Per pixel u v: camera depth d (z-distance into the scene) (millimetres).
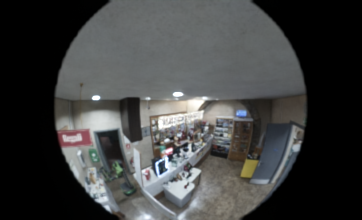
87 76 323
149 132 3385
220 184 2036
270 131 1457
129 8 74
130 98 1904
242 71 433
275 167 1066
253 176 1550
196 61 380
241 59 298
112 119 2250
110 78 483
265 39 121
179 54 317
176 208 1241
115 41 168
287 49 86
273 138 1360
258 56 229
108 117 2142
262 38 125
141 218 679
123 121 2223
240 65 360
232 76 558
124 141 2512
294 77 214
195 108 5049
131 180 2151
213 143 4262
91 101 1674
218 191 1734
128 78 562
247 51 226
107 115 2117
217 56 315
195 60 370
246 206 708
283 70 230
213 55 311
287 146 937
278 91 800
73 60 123
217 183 2123
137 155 1401
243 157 2988
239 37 168
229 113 4258
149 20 129
